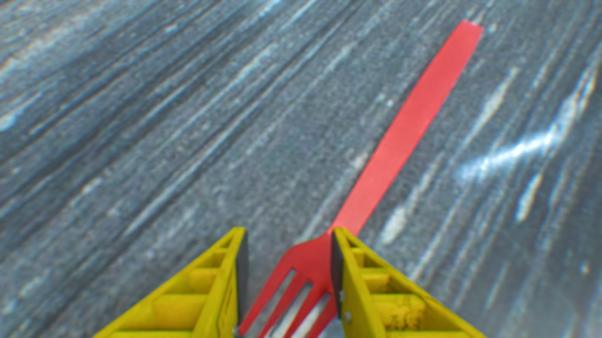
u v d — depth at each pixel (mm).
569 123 175
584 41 201
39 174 158
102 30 200
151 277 138
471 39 194
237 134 169
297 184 157
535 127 173
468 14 211
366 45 198
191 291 94
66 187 155
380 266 98
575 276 140
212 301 80
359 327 81
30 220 148
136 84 182
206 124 172
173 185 156
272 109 176
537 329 131
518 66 192
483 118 175
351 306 91
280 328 130
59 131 169
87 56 191
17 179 157
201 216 150
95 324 130
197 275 93
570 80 188
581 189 158
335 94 181
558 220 151
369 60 192
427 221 150
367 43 198
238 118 173
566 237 148
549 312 134
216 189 156
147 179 158
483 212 152
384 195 155
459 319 73
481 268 141
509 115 177
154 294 82
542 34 204
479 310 134
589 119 176
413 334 68
